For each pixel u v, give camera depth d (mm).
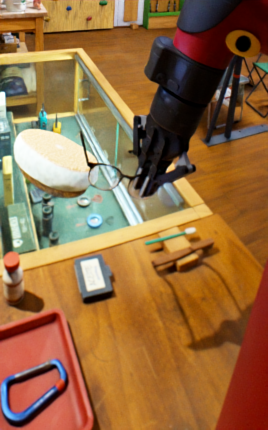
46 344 526
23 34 4055
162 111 478
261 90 3641
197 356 520
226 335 552
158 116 482
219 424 72
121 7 5513
